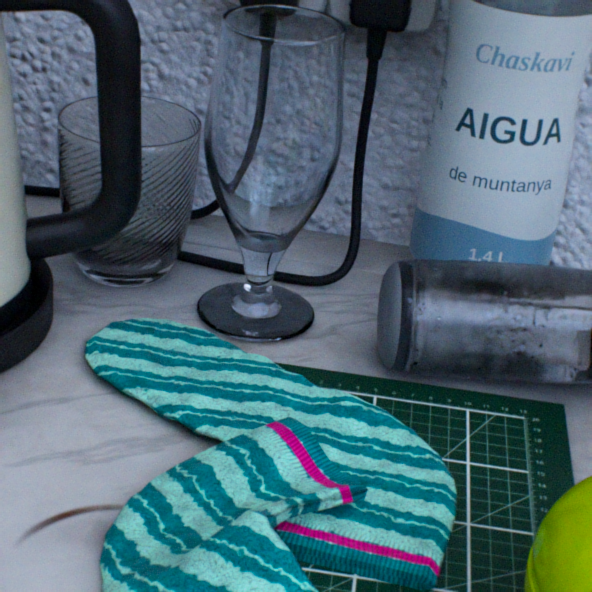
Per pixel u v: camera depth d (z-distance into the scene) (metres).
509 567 0.588
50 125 0.896
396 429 0.657
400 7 0.753
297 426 0.626
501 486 0.642
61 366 0.707
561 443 0.681
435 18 0.774
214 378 0.690
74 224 0.711
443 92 0.752
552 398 0.726
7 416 0.661
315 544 0.576
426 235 0.781
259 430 0.630
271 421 0.656
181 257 0.828
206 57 0.853
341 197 0.881
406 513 0.600
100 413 0.671
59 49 0.868
